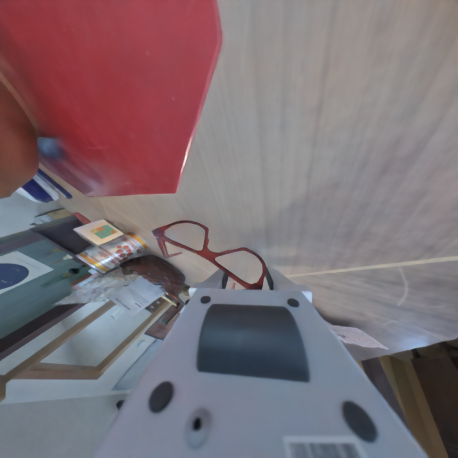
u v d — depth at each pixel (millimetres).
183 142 96
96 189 237
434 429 1113
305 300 76
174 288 344
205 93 71
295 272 144
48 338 2593
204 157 99
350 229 87
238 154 87
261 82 60
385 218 74
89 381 1987
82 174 220
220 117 77
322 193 80
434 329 112
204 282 110
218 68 63
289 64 53
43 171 321
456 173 53
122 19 65
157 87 79
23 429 1309
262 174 88
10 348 1278
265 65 56
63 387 1756
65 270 1686
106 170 174
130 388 2537
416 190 61
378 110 51
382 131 54
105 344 2719
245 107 69
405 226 73
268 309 57
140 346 2549
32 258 1465
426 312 104
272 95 61
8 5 86
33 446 1250
